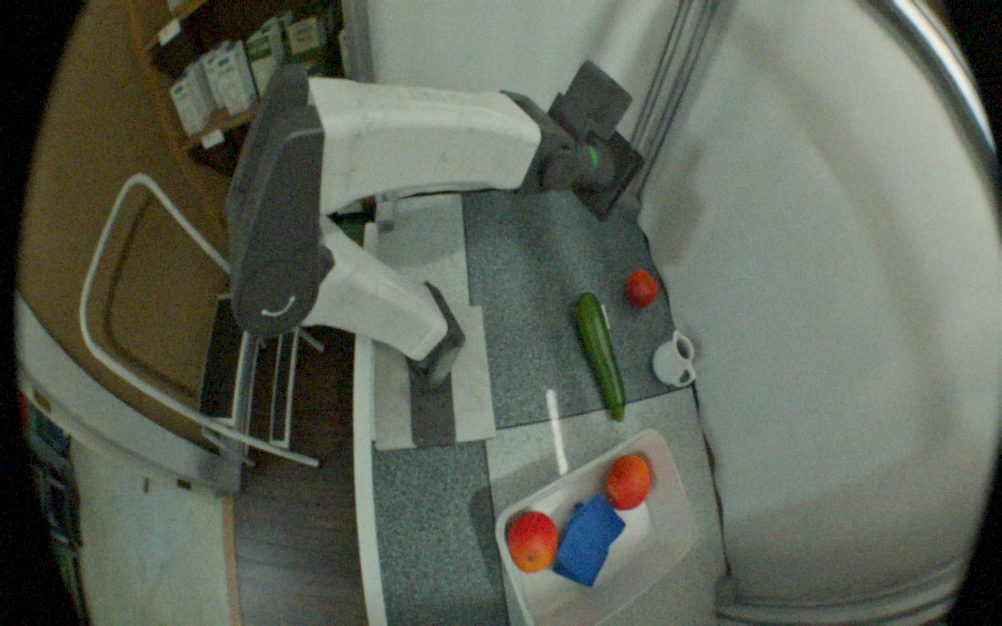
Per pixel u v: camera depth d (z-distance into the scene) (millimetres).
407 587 386
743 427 444
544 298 616
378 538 409
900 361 155
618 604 331
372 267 265
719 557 442
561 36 466
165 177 572
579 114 294
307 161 126
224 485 852
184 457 639
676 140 556
